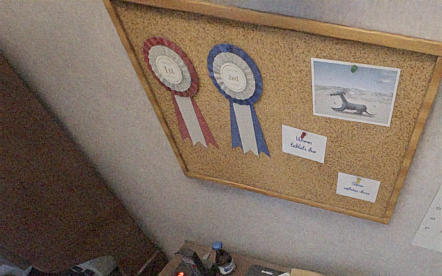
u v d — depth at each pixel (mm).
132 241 1004
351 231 757
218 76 488
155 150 712
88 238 837
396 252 777
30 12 507
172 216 955
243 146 607
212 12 413
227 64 464
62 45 543
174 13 433
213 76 493
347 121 498
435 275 814
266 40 428
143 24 459
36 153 660
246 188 708
